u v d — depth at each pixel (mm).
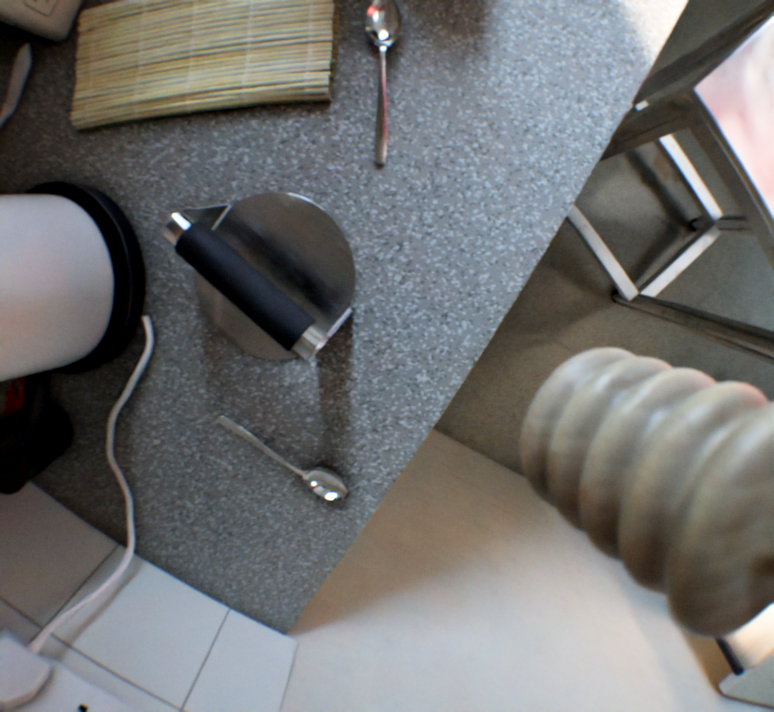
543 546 1004
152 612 385
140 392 388
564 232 1200
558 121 316
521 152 324
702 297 1217
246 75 310
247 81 310
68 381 390
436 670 514
